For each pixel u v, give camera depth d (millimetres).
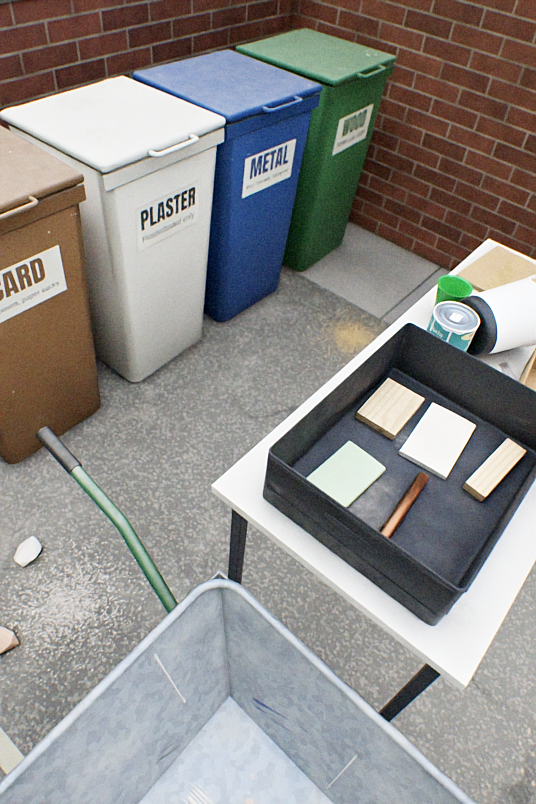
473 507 1018
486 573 938
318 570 919
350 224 3078
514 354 1324
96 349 2183
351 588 902
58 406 1861
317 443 1086
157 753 1045
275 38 2291
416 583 823
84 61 1965
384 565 854
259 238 2252
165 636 1006
